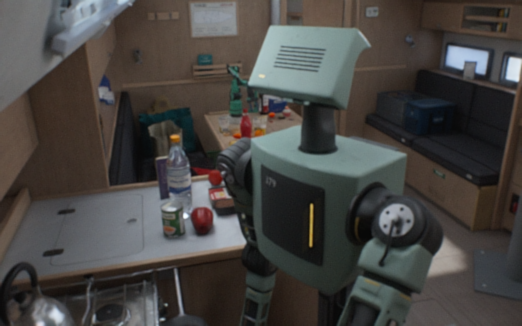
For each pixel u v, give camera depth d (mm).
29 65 559
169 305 1401
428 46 4484
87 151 1767
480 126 3726
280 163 865
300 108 5532
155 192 1839
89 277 1259
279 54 812
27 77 560
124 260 1375
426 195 3678
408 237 705
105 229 1559
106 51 2592
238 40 3986
